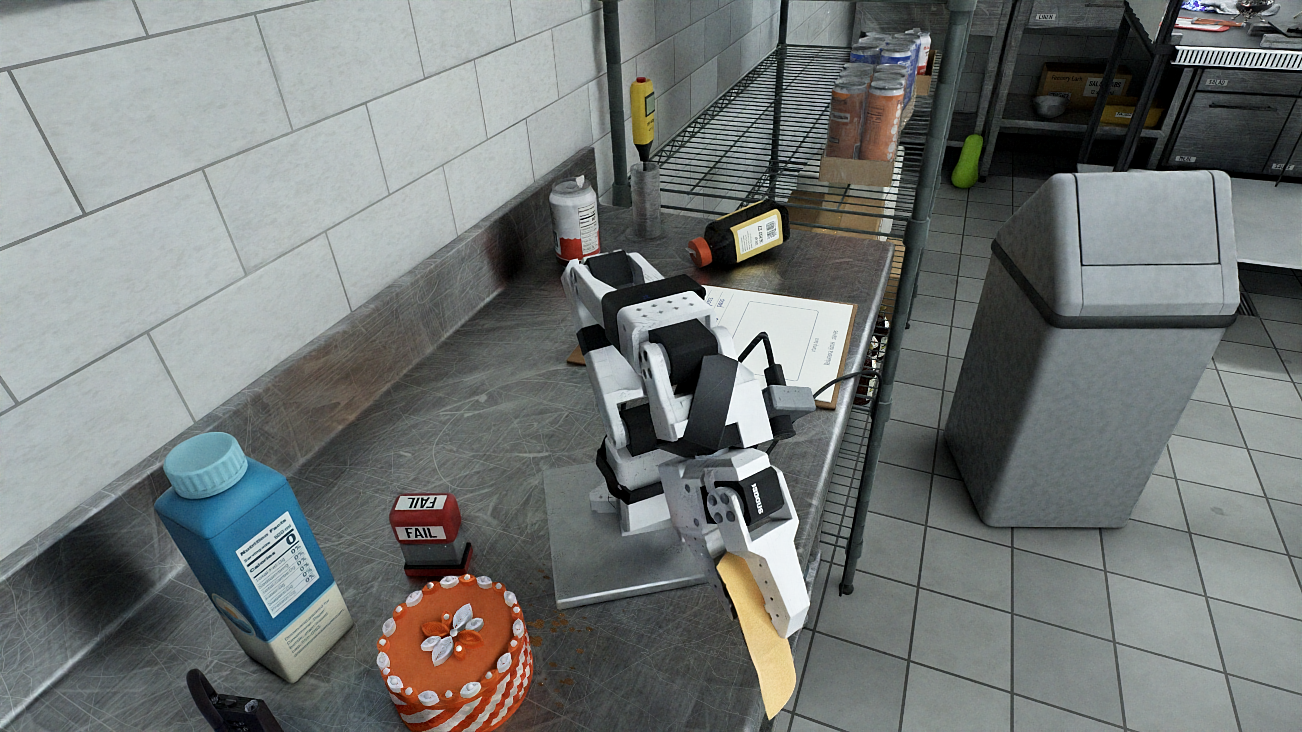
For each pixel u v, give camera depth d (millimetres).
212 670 537
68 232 508
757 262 1042
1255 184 2902
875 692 1451
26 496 516
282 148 657
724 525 386
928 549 1742
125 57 520
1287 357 2324
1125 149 2329
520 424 760
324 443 743
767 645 384
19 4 456
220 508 440
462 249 902
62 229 504
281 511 473
